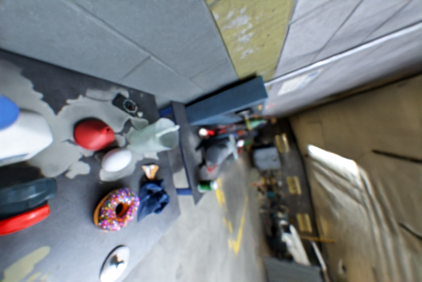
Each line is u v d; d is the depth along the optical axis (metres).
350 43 0.566
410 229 4.002
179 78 0.503
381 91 3.492
